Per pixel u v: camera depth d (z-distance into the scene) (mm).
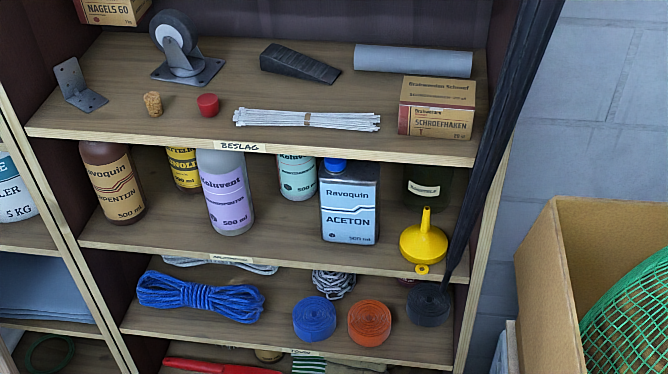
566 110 1092
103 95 955
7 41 855
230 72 990
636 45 991
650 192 1191
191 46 951
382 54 950
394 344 1209
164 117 907
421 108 822
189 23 939
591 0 949
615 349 675
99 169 997
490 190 850
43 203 1014
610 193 1208
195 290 1240
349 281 1303
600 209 758
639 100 1057
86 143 984
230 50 1040
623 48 996
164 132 881
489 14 978
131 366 1358
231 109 916
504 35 792
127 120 905
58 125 902
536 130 1132
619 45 993
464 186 1140
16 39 874
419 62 942
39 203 1015
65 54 998
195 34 950
